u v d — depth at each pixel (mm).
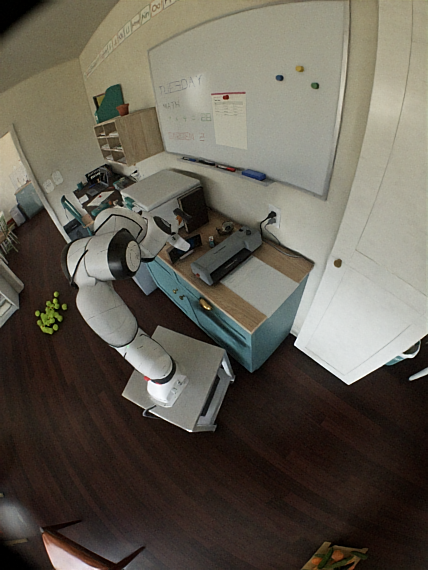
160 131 1151
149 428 1226
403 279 629
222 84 642
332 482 955
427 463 862
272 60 454
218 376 1205
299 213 916
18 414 1069
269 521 813
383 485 858
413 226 498
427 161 351
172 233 875
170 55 613
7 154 2294
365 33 220
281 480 1007
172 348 963
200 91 729
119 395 1362
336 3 165
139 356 549
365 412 1238
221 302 917
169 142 1160
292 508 866
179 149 1148
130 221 484
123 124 931
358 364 1143
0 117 684
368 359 1032
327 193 739
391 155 418
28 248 2718
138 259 434
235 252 1015
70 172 1963
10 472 621
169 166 1375
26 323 1732
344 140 553
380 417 1194
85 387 1372
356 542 587
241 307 899
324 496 896
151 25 466
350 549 542
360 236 663
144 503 856
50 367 1442
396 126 347
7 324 1707
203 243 1151
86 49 785
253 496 942
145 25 470
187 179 1147
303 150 676
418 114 284
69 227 2219
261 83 555
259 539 718
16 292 1978
